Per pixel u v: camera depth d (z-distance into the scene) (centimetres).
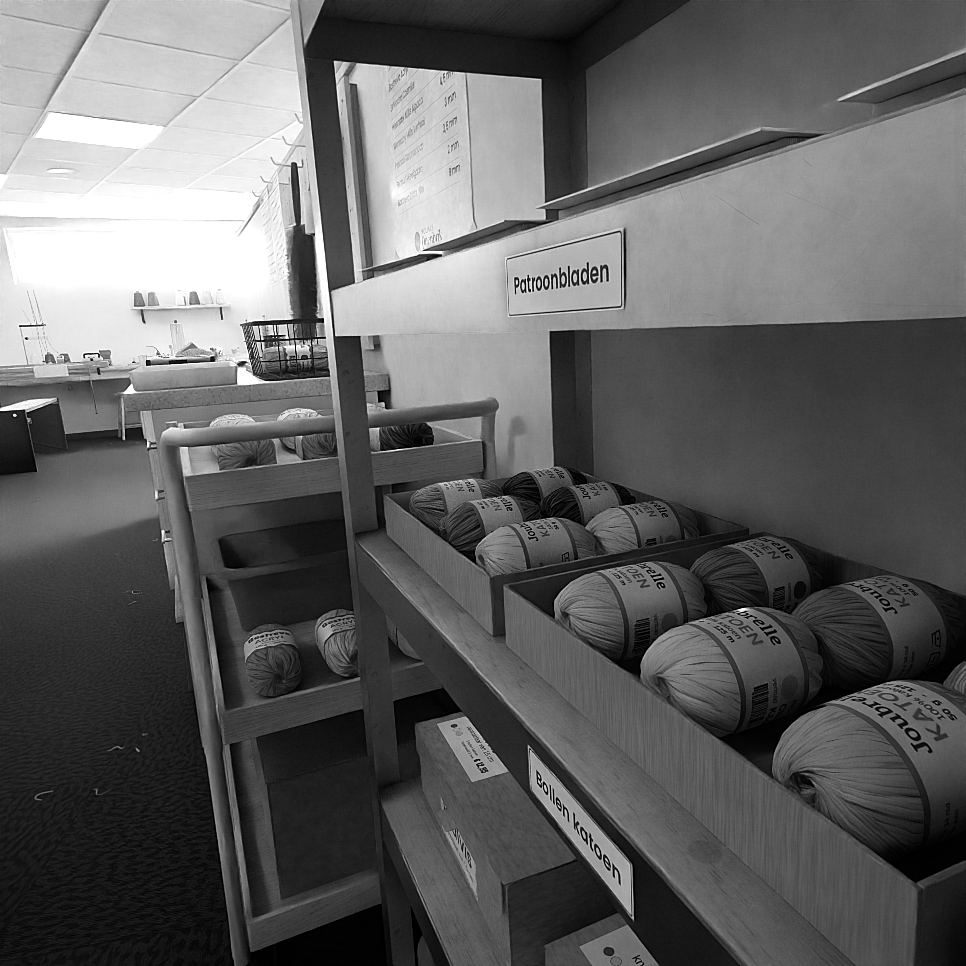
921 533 49.5
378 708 85.8
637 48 70.0
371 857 117.3
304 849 112.4
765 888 28.4
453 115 111.9
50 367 712.8
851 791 26.6
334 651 110.0
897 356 49.3
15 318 748.2
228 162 540.4
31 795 168.2
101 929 129.0
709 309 22.2
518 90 92.4
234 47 330.2
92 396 786.7
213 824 153.8
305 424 87.8
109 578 317.4
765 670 35.7
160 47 325.8
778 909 27.4
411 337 146.8
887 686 31.0
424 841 78.1
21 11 289.0
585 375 86.1
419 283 46.8
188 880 138.7
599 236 27.1
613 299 26.8
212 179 598.4
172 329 569.0
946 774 27.3
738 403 63.6
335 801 113.0
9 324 747.1
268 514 160.5
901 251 16.4
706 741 30.8
